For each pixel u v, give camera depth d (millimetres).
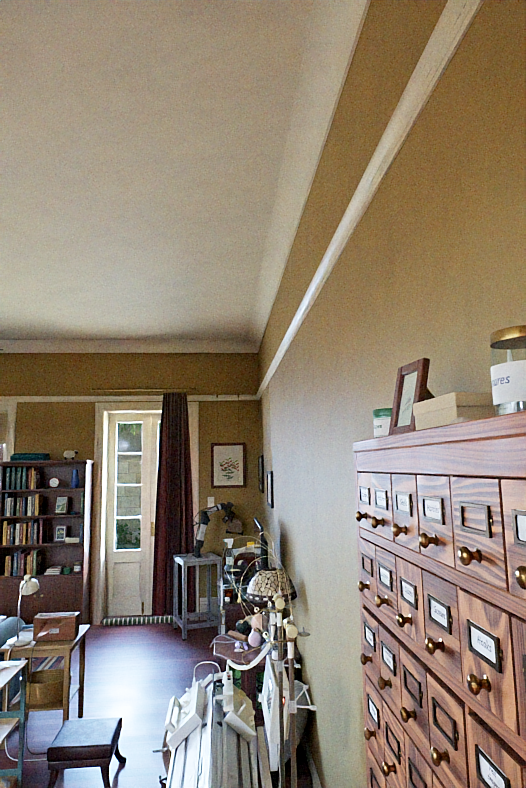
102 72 2002
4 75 2008
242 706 2017
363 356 1669
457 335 1006
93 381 6220
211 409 6285
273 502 4598
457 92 999
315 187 2486
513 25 808
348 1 1662
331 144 2124
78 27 1796
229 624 3570
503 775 510
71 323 5460
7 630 3613
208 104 2190
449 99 1034
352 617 1833
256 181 2791
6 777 2597
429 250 1137
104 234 3392
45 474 6006
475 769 572
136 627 5711
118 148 2481
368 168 1484
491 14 872
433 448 683
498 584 521
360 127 1687
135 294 4580
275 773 1833
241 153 2538
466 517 589
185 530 6011
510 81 817
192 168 2658
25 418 6100
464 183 973
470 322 953
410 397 943
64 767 2781
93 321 5400
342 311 1953
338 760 2072
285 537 3753
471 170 945
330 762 2227
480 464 560
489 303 885
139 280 4238
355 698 1799
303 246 2855
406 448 783
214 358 6372
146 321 5435
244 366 6388
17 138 2392
